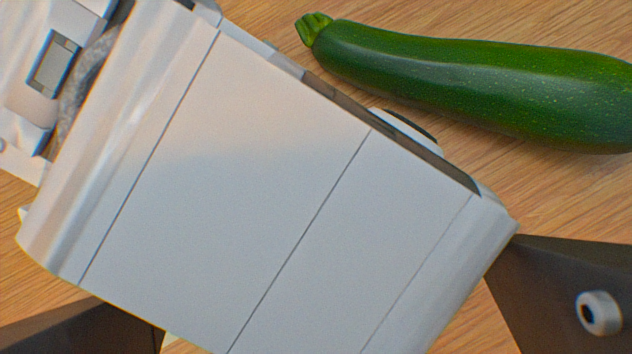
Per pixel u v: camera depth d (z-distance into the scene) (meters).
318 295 0.082
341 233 0.080
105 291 0.079
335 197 0.078
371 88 0.239
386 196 0.079
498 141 0.243
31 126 0.103
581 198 0.229
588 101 0.190
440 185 0.079
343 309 0.083
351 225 0.080
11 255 0.268
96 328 0.080
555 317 0.075
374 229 0.080
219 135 0.074
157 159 0.075
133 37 0.073
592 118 0.191
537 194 0.232
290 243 0.080
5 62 0.100
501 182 0.237
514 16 0.262
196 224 0.078
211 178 0.076
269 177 0.077
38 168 0.108
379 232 0.080
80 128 0.076
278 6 0.289
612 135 0.193
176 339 0.239
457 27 0.266
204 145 0.075
